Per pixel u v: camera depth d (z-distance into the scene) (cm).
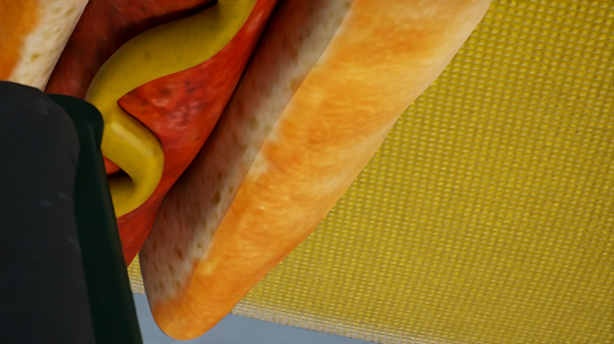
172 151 19.1
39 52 18.1
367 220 27.6
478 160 25.7
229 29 16.4
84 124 7.0
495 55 23.4
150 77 17.3
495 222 27.0
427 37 17.2
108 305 5.5
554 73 23.5
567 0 22.1
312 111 17.8
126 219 20.3
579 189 25.8
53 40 18.1
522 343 30.2
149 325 33.0
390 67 17.4
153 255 22.0
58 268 5.6
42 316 5.2
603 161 25.1
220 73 18.1
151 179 18.6
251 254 20.3
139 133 18.3
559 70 23.4
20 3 17.4
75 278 5.6
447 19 17.1
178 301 21.6
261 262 20.8
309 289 29.9
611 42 22.7
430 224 27.4
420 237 27.7
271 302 30.6
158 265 21.9
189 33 16.7
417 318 30.1
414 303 29.6
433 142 25.5
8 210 5.9
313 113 17.9
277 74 17.8
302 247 28.7
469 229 27.3
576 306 28.7
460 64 23.7
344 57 16.9
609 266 27.5
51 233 5.8
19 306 5.2
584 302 28.6
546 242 27.2
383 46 16.9
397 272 28.8
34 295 5.3
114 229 6.5
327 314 30.6
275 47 17.9
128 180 19.0
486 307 29.3
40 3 17.3
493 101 24.3
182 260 21.0
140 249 22.7
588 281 28.0
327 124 18.1
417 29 16.9
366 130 18.7
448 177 26.2
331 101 17.7
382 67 17.3
